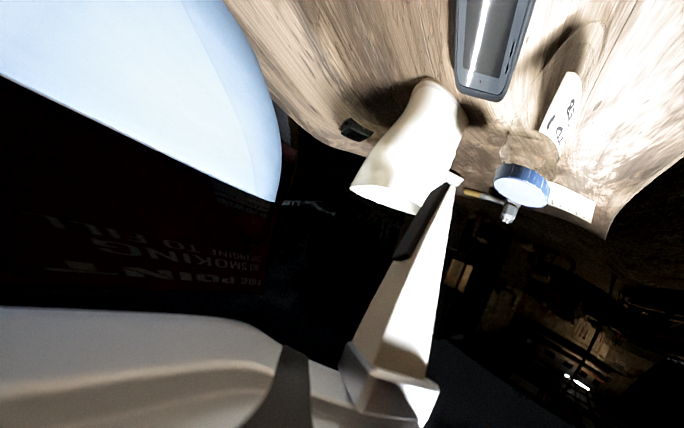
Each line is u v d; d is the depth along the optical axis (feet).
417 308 0.164
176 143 0.514
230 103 0.561
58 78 0.464
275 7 0.508
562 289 18.547
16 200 2.045
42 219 2.092
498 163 0.915
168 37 0.512
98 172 2.073
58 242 2.145
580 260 10.472
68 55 0.466
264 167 0.635
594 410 10.267
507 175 0.416
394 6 0.371
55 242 2.142
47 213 2.086
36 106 1.964
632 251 4.317
